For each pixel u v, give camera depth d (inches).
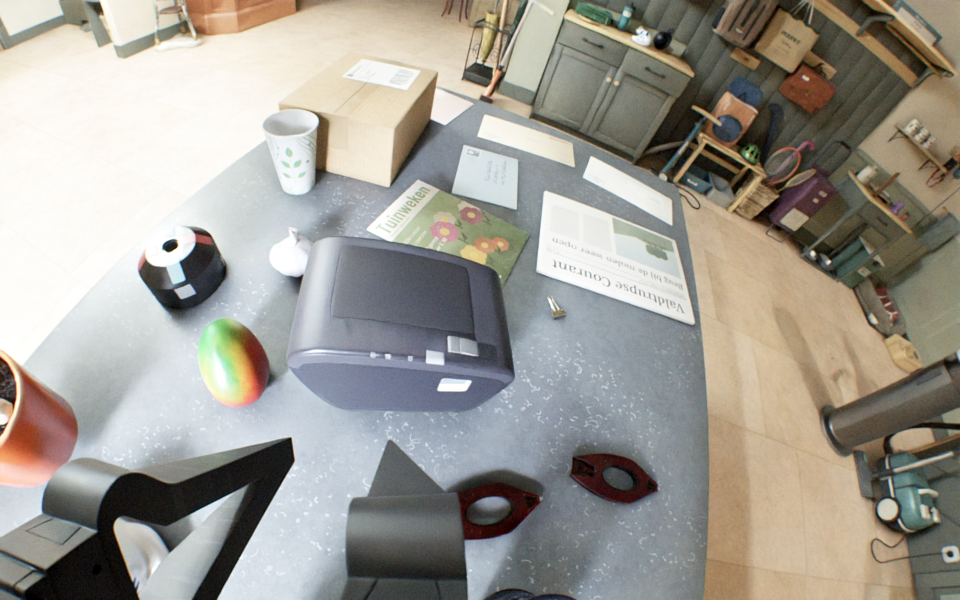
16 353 32.49
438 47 122.67
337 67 21.89
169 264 12.84
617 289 20.78
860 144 75.88
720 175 103.36
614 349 18.51
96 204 49.64
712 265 79.27
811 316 79.96
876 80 61.98
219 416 12.20
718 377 58.97
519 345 17.34
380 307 10.54
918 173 71.20
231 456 3.60
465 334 11.30
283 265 15.36
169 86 75.56
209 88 77.73
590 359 17.79
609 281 21.01
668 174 102.28
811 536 43.17
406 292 11.19
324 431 13.01
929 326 78.40
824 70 67.54
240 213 18.13
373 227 19.55
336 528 11.11
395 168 21.75
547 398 16.01
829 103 72.71
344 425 13.34
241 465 3.58
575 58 81.48
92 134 59.50
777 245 97.61
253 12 103.86
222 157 63.23
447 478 13.06
